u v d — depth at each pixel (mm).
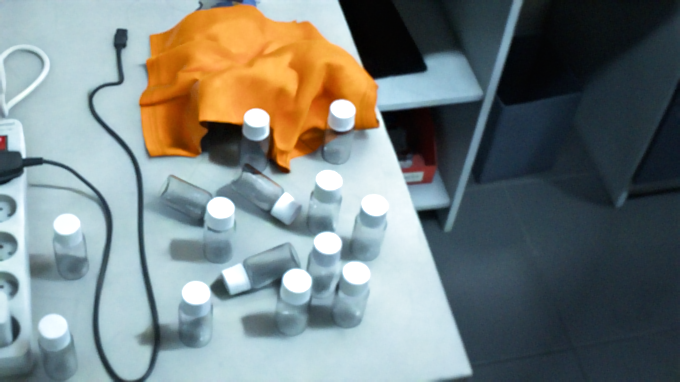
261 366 968
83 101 1235
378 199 1014
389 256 1059
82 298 1030
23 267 1059
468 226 2182
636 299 2023
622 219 2178
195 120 1156
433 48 1960
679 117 1957
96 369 970
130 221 1101
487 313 2018
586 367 1913
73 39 1317
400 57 1933
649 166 2069
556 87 2220
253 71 1146
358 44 1962
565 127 2176
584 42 2288
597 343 1952
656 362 1910
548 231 2163
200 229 1091
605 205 2209
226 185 1135
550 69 2236
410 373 956
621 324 1981
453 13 1986
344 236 1080
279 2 1363
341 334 992
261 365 969
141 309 1019
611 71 2170
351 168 1149
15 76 1269
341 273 1045
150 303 1024
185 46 1242
